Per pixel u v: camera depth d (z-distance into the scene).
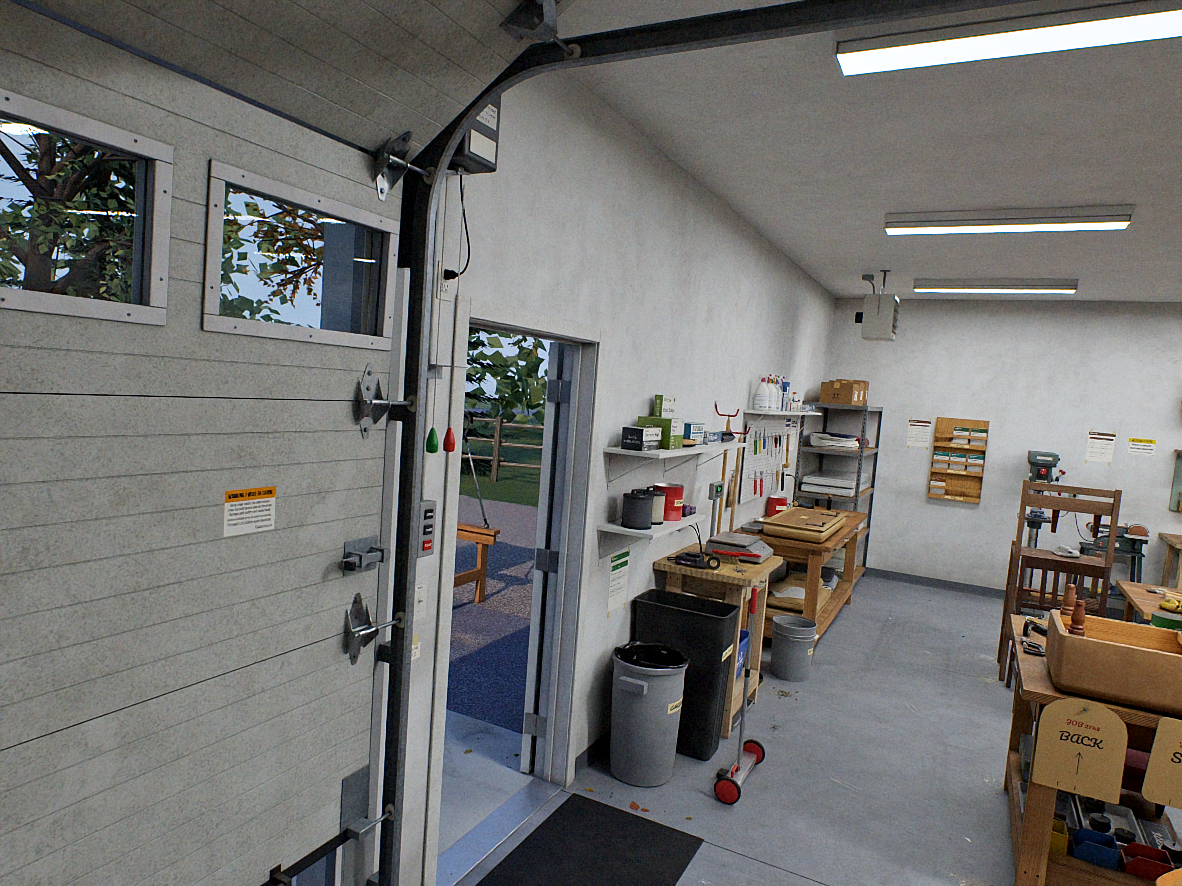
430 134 1.878
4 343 1.207
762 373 5.729
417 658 2.361
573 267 2.978
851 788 3.584
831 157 3.532
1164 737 2.496
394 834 2.124
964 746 4.130
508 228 2.554
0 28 1.147
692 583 4.097
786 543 5.232
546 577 3.452
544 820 3.127
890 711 4.532
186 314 1.473
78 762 1.385
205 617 1.588
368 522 1.993
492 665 4.787
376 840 2.277
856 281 6.975
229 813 1.693
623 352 3.475
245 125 1.531
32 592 1.285
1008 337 7.413
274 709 1.777
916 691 4.887
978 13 2.116
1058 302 7.208
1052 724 2.643
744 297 5.098
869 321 6.244
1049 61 2.429
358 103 1.675
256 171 1.568
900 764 3.864
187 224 1.451
